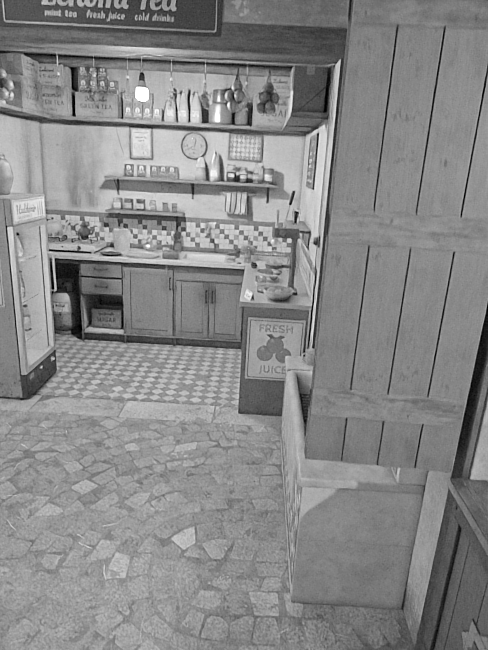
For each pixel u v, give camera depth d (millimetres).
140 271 4684
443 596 1606
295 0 2718
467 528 1453
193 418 3560
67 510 2567
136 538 2407
